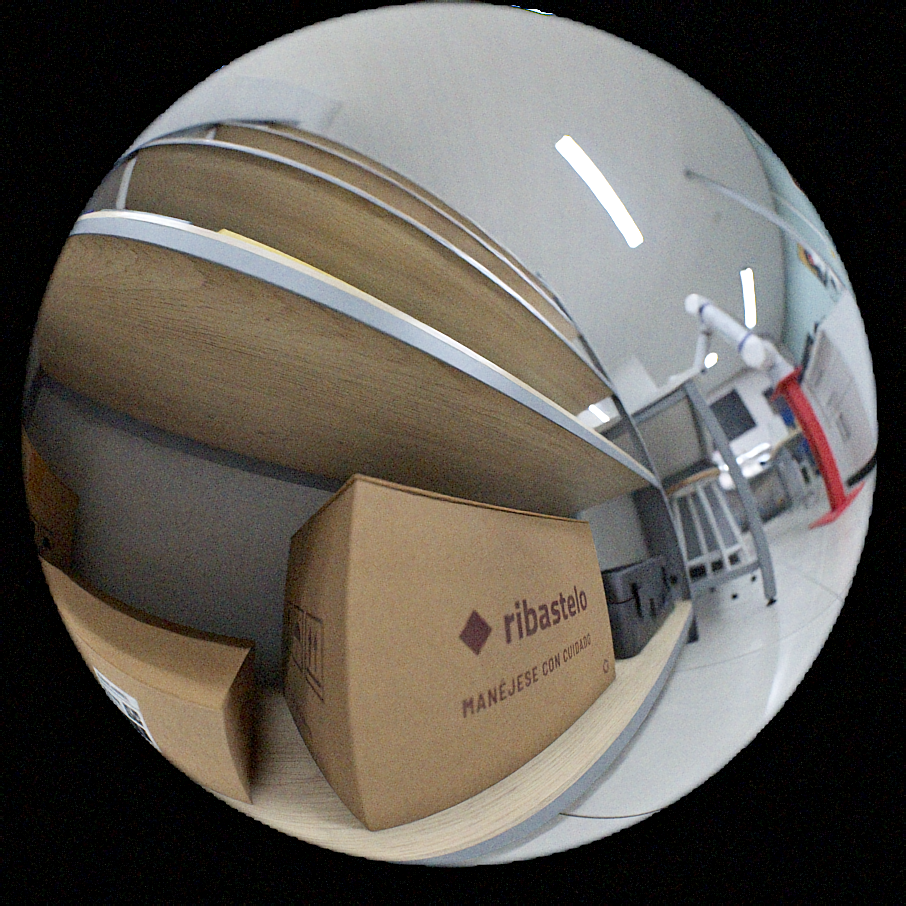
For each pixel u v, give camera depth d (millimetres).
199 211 270
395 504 165
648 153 1032
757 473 2344
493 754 103
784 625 157
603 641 244
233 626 271
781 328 2150
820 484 1460
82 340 112
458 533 188
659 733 143
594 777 79
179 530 283
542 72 649
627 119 828
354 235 407
